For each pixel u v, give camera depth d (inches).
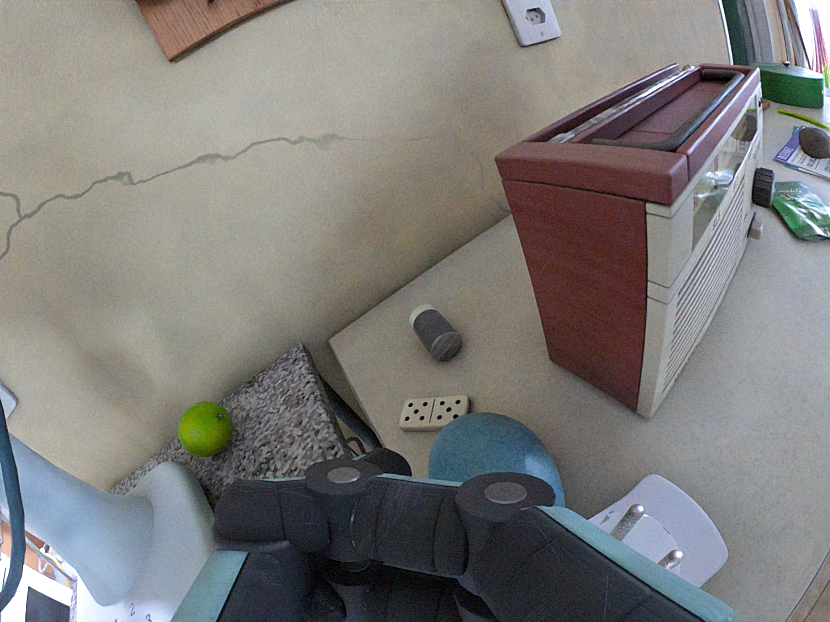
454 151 13.36
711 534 3.63
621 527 3.22
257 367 13.62
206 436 9.41
